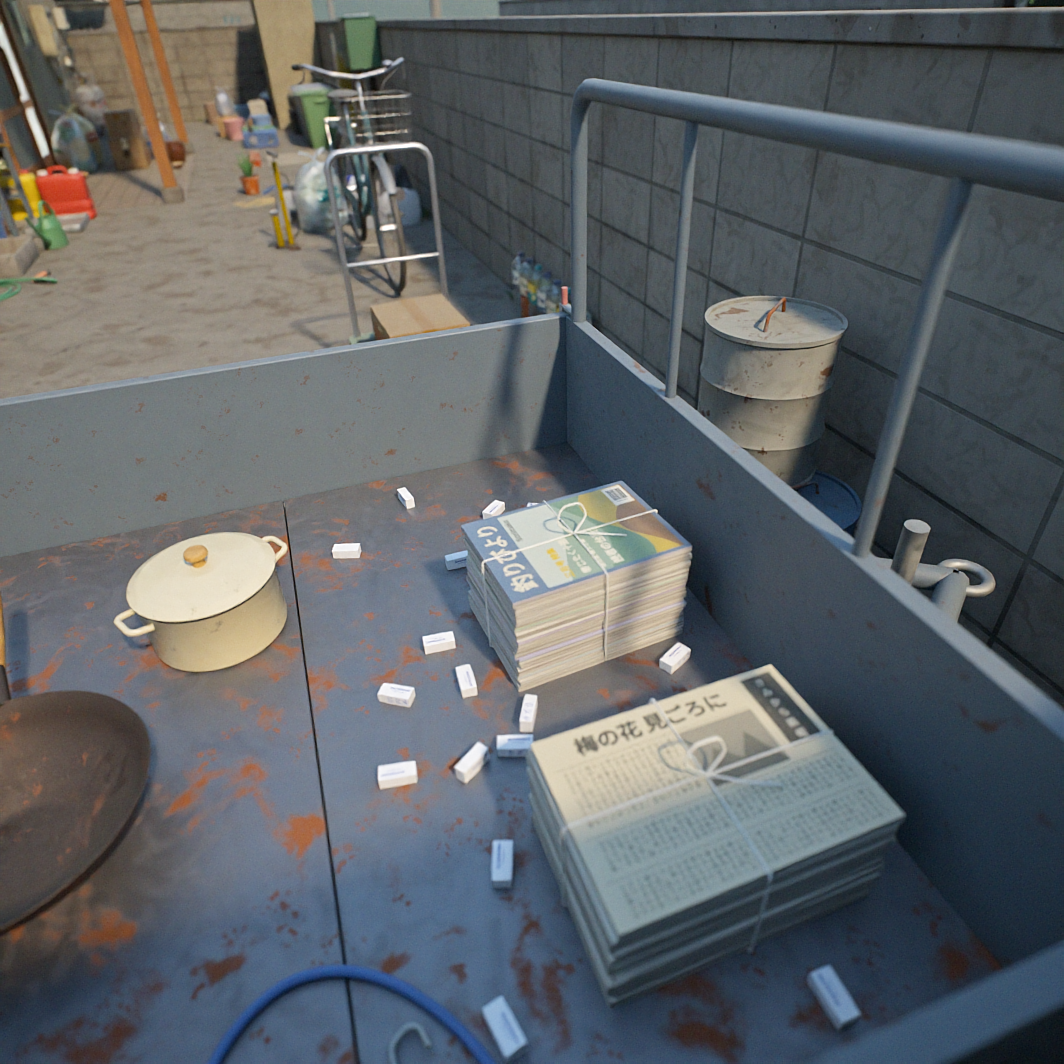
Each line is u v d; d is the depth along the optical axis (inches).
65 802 32.77
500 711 36.36
